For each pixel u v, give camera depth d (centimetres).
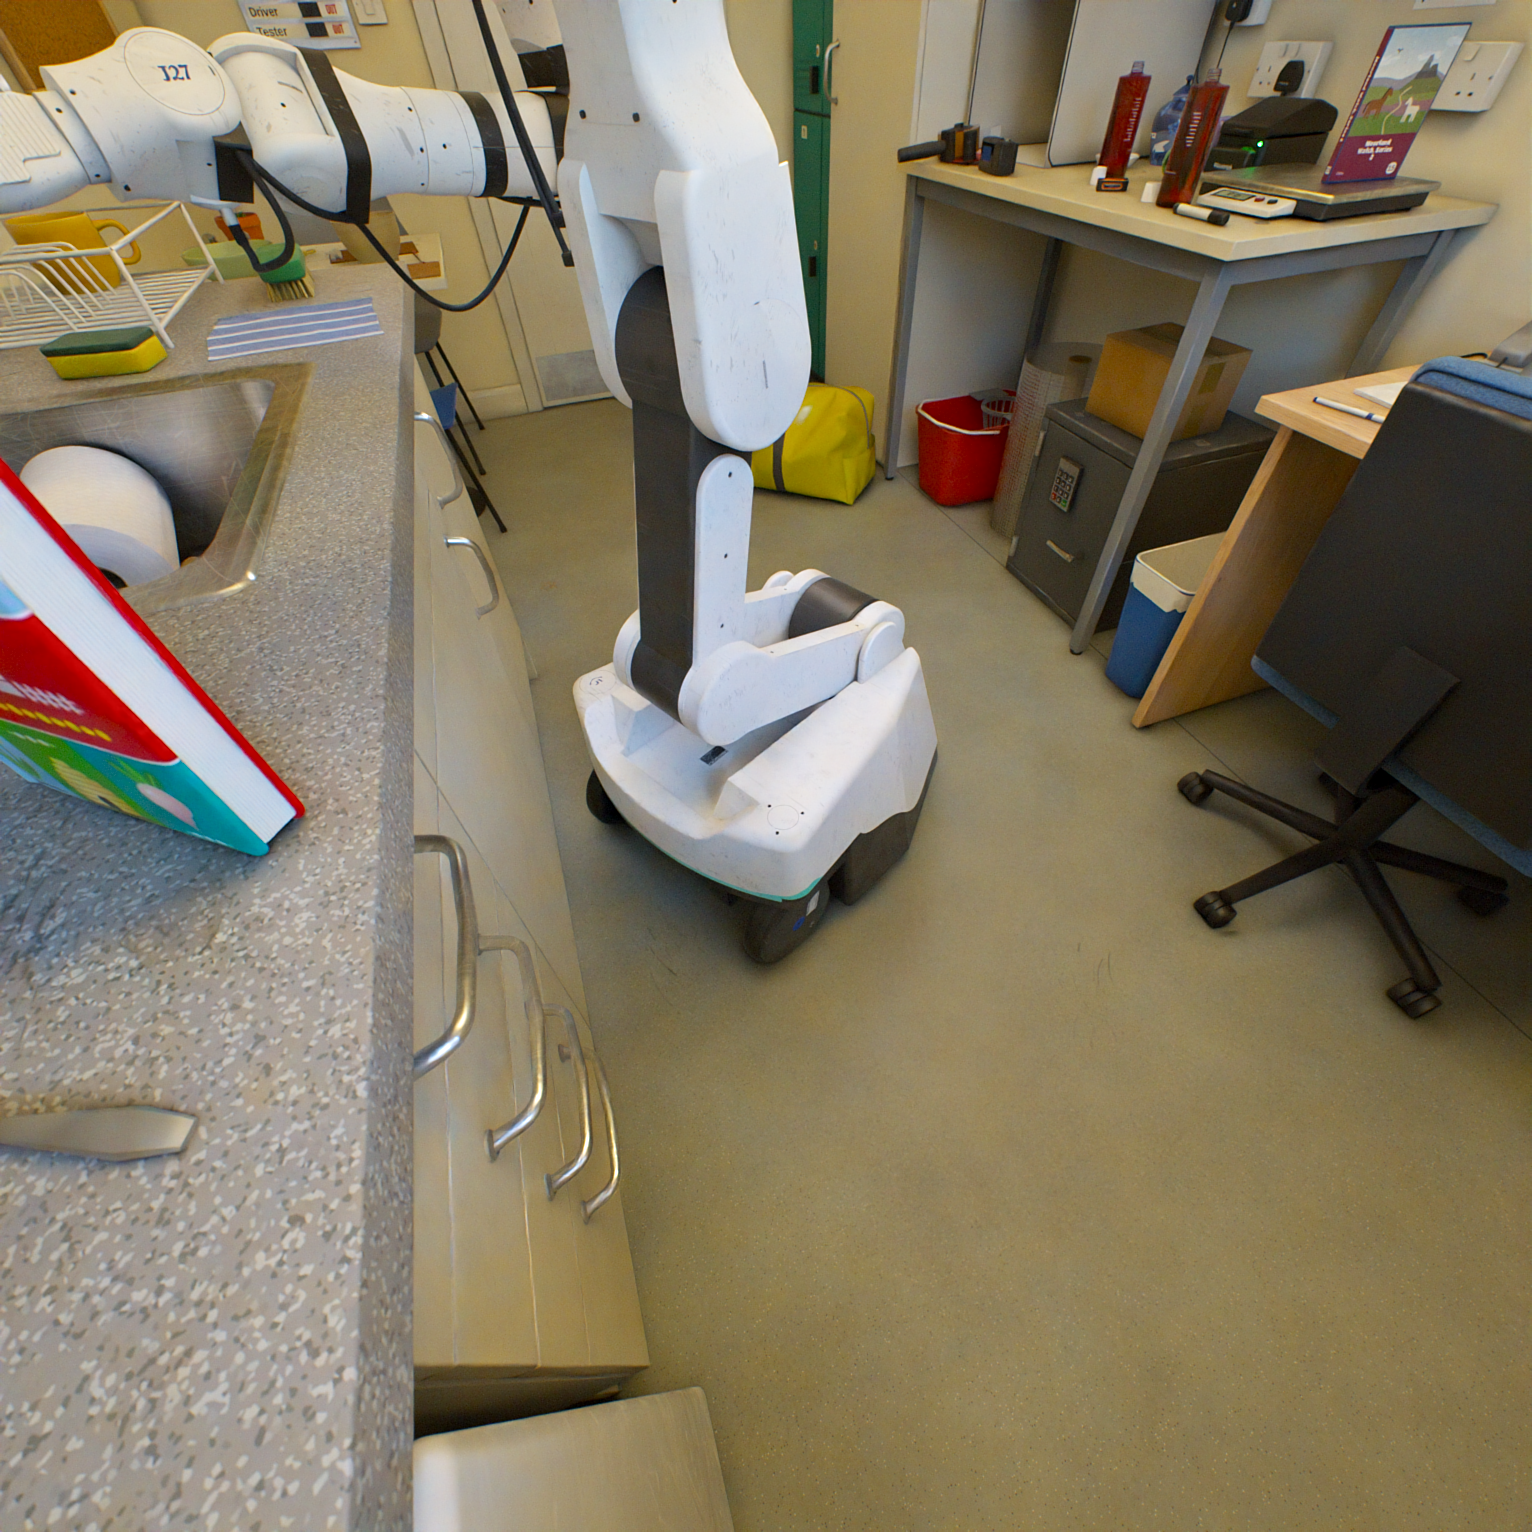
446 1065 42.8
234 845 30.3
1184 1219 95.2
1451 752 82.1
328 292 101.2
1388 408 101.7
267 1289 20.3
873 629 112.8
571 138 61.5
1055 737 159.1
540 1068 48.7
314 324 89.5
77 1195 22.2
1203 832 139.6
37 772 32.0
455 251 259.3
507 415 302.8
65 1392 18.9
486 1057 50.6
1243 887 121.0
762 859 99.0
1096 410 165.6
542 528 233.7
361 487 56.6
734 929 127.9
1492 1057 108.4
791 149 272.6
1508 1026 111.6
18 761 31.8
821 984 120.1
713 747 118.8
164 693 25.3
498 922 65.7
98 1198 22.1
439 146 64.9
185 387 74.4
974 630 187.6
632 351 71.5
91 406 72.7
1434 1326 86.8
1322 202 113.8
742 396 69.8
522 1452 28.0
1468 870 121.2
